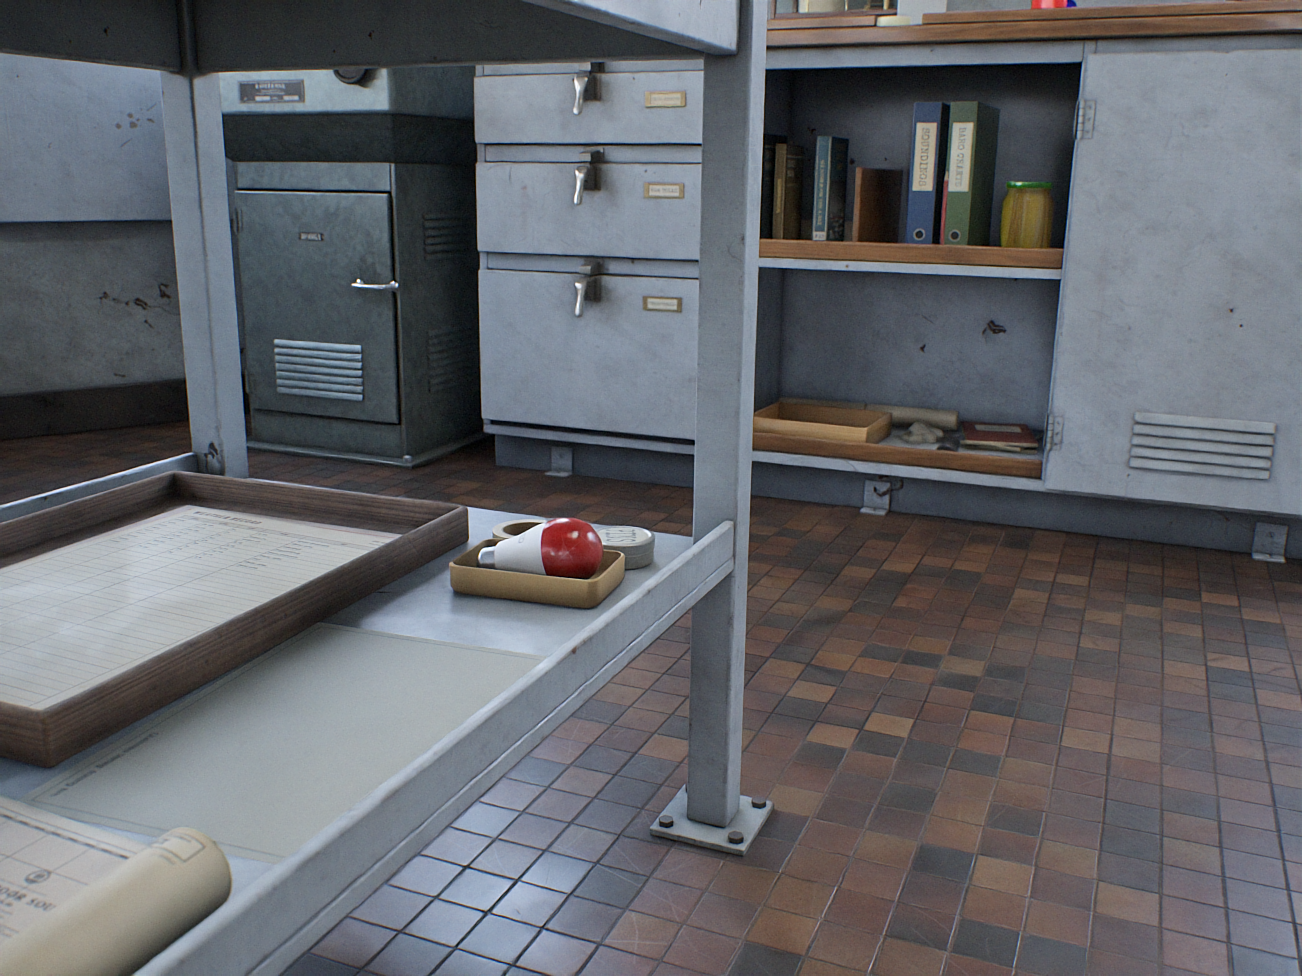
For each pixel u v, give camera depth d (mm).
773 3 2437
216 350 1312
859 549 2118
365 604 981
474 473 2622
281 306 2718
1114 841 1191
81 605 939
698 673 1161
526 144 2629
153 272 3032
